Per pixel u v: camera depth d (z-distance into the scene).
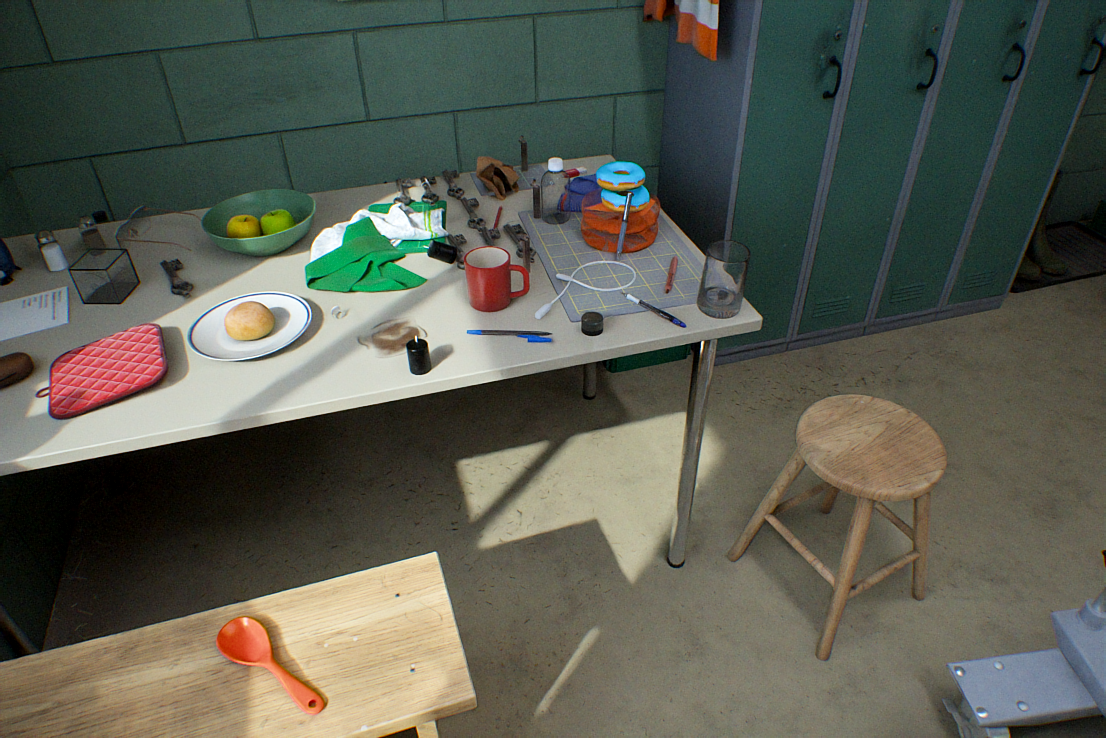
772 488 1.627
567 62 2.164
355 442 2.143
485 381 1.210
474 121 2.188
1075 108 2.200
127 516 1.922
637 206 1.444
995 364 2.404
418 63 2.045
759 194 2.051
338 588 1.212
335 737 1.016
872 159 2.093
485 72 2.113
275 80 1.961
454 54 2.058
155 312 1.347
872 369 2.390
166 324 1.315
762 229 2.126
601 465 2.061
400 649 1.124
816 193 2.107
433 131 2.170
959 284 2.513
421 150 2.193
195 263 1.489
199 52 1.867
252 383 1.178
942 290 2.507
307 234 1.581
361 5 1.916
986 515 1.896
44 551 1.712
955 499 1.942
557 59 2.150
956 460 2.057
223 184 2.081
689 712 1.497
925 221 2.294
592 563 1.798
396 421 2.214
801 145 1.996
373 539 1.861
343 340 1.269
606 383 2.347
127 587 1.744
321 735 1.017
